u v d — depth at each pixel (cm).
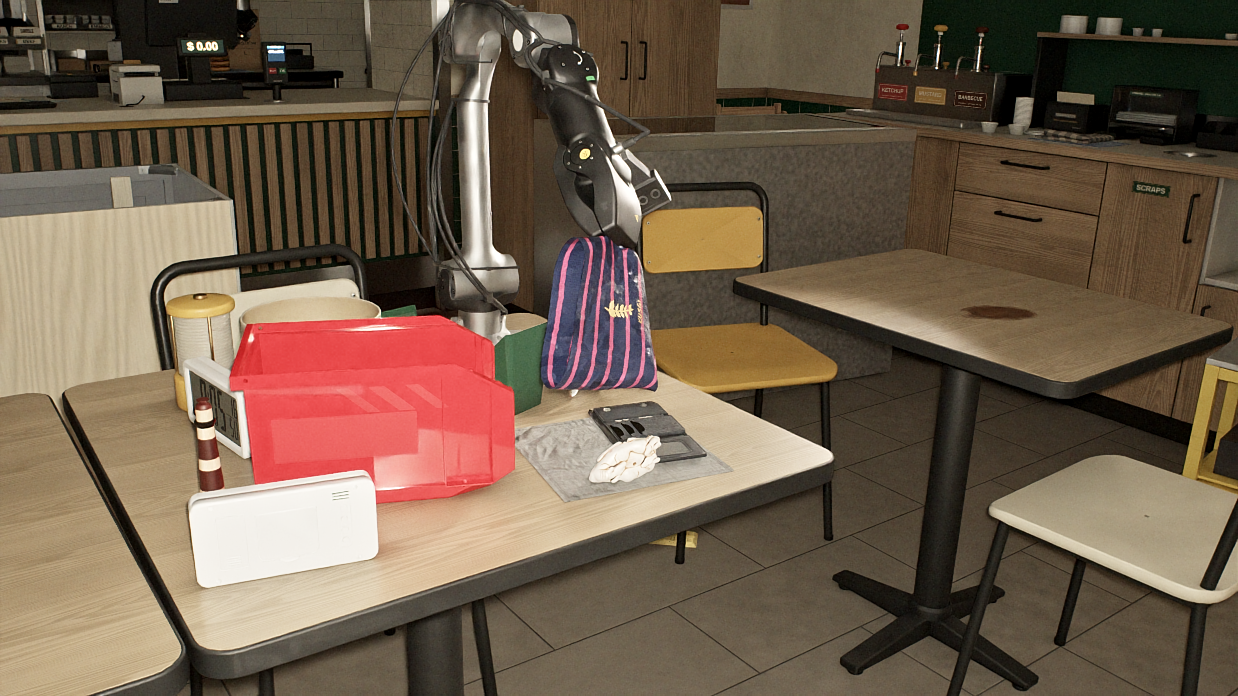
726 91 508.8
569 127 118.7
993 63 417.0
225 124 378.2
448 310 450.0
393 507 109.4
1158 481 190.0
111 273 200.8
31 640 84.3
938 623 215.5
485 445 111.9
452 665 141.5
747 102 520.2
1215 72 348.0
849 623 224.7
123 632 85.9
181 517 105.7
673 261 269.2
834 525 268.5
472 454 111.8
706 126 348.2
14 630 85.5
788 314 354.9
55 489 110.8
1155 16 361.3
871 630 222.3
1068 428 338.0
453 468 111.8
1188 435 325.4
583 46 393.8
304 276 411.4
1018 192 352.2
